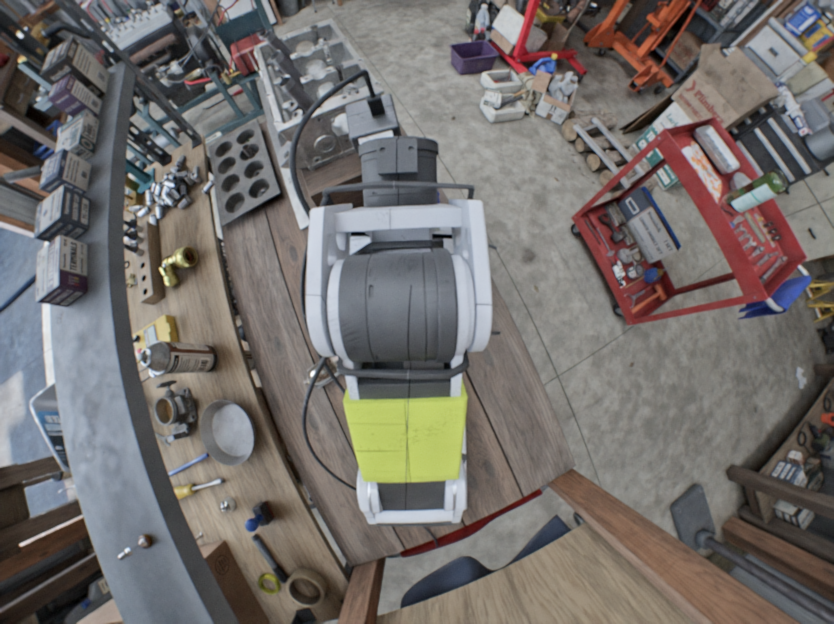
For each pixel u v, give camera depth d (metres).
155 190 0.620
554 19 1.569
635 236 1.406
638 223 1.343
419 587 0.469
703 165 0.736
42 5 1.061
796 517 0.860
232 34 1.153
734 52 0.920
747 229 0.703
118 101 0.347
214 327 0.561
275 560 0.460
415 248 0.159
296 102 0.409
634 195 1.283
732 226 0.678
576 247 1.528
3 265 1.570
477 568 0.462
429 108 1.736
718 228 0.669
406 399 0.136
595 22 2.094
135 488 0.222
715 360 1.382
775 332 1.411
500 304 0.588
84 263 0.273
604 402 1.355
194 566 0.216
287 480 0.499
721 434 1.283
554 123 1.724
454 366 0.130
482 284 0.111
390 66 1.845
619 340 1.420
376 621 0.343
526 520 1.237
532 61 1.762
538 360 1.406
